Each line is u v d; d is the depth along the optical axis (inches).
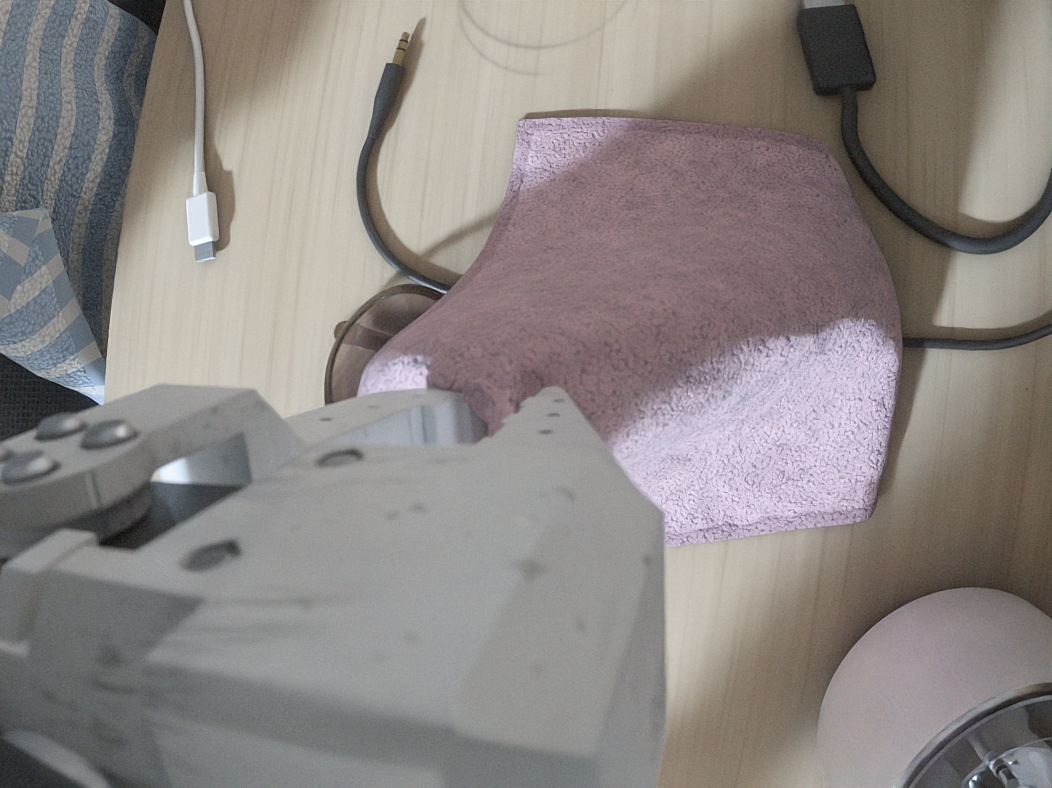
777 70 9.91
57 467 2.56
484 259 9.38
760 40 9.95
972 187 9.40
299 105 11.32
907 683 7.69
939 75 9.45
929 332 9.57
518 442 3.84
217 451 3.44
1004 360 9.35
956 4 9.34
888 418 9.33
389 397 5.05
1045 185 9.17
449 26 10.83
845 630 9.82
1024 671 6.68
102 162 12.51
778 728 9.99
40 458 2.42
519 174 10.39
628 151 10.08
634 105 10.31
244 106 11.52
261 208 11.45
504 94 10.67
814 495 9.76
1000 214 9.33
